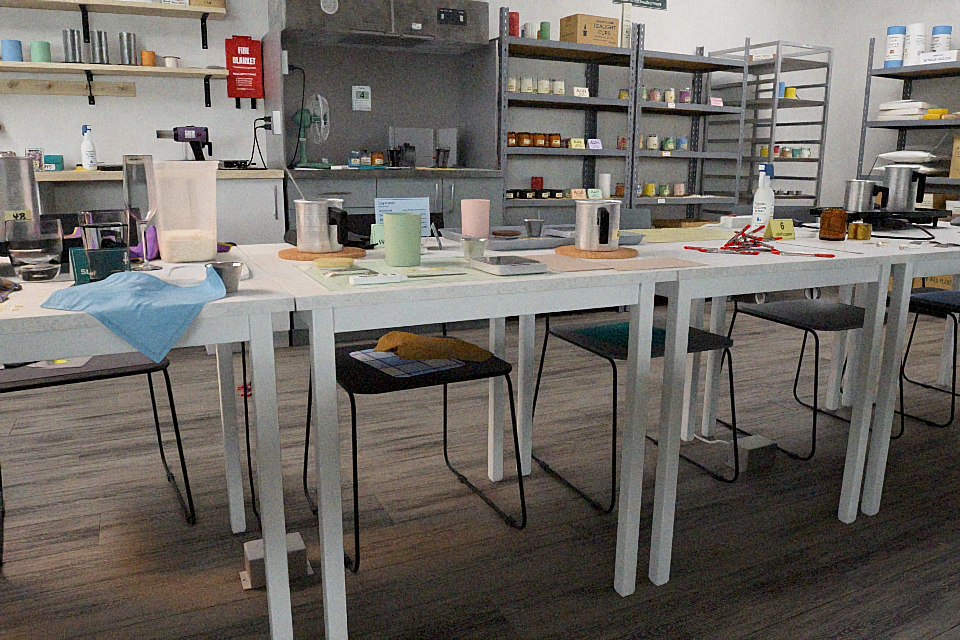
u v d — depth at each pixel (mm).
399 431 2553
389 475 2194
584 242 1614
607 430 2582
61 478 2125
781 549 1781
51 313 964
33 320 945
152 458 2286
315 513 1929
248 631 1447
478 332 4043
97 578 1616
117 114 3593
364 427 2587
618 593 1597
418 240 1418
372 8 3580
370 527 1879
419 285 1209
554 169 4779
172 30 3625
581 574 1672
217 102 3792
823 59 5662
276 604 1217
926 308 2641
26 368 1690
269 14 3767
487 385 3089
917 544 1798
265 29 3822
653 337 2069
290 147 4002
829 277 1679
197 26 3673
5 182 1287
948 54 4370
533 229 1978
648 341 1462
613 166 4980
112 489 2063
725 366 3411
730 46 5222
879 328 1792
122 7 3355
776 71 4541
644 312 1442
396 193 3713
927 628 1461
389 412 2745
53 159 3465
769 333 4089
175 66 3539
